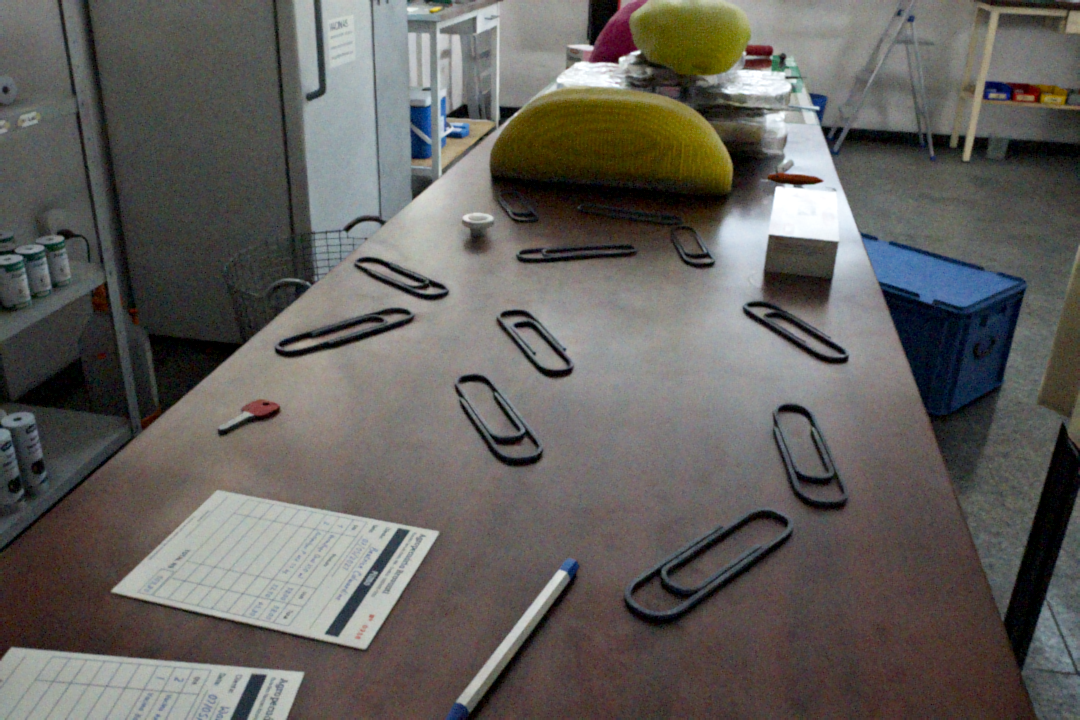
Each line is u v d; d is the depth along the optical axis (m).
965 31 5.668
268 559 0.536
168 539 0.551
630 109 1.210
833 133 5.983
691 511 0.591
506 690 0.451
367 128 3.056
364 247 1.040
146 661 0.461
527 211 1.179
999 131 5.855
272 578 0.521
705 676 0.462
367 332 0.825
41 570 0.524
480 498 0.600
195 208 2.749
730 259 1.030
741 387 0.749
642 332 0.844
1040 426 2.626
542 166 1.263
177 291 2.876
